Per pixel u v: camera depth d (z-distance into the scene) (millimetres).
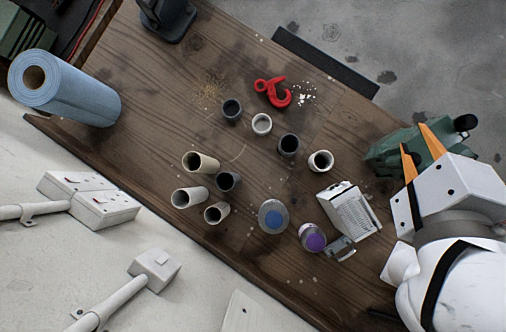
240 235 648
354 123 632
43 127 626
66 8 747
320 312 617
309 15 1550
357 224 494
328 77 640
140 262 350
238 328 342
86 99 559
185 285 409
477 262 173
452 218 211
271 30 1568
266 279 598
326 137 636
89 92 563
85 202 390
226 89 661
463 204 209
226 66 663
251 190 649
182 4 643
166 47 679
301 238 570
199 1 674
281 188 643
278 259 638
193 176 662
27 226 314
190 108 668
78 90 532
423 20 1493
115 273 337
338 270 625
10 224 304
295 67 648
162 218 600
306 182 638
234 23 665
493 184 214
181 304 361
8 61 761
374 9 1518
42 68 489
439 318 179
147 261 361
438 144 295
